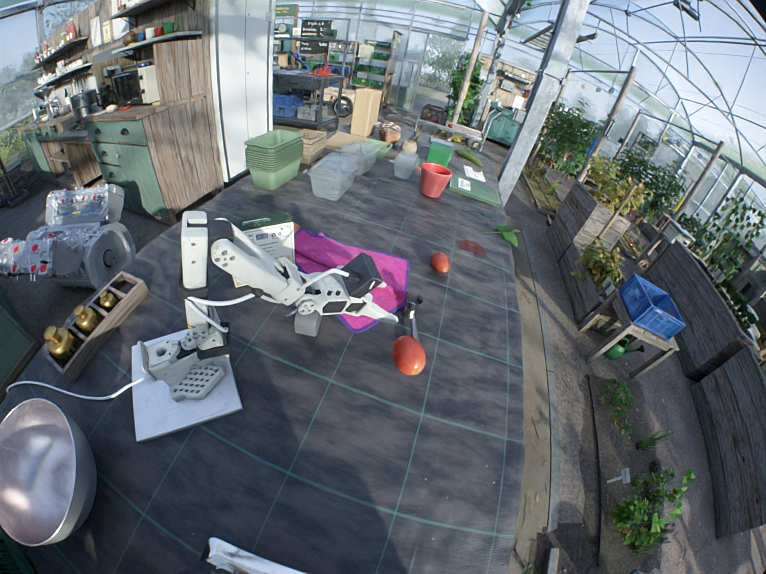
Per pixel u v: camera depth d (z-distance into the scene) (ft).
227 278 1.675
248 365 1.310
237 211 2.205
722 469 2.583
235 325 1.453
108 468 0.785
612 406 4.145
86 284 3.914
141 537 0.649
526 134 3.863
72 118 4.685
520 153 4.131
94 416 0.909
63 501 0.583
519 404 1.380
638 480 2.951
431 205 2.801
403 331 1.621
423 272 2.019
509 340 1.701
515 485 1.063
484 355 1.589
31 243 2.432
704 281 5.042
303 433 1.135
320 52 13.304
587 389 4.443
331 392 1.295
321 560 0.781
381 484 1.033
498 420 1.306
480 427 1.270
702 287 5.100
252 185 2.557
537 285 6.444
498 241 2.555
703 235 8.364
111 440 0.872
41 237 3.075
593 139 7.992
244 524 0.821
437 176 2.695
